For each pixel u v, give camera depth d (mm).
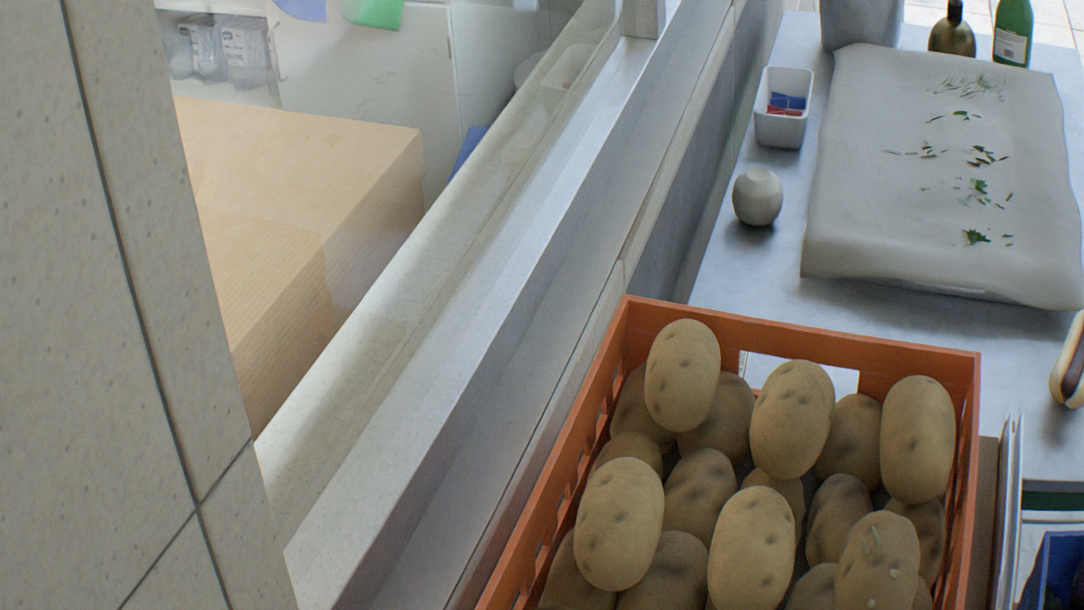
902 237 1171
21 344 315
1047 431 886
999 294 1067
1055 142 1240
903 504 605
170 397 390
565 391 869
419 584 708
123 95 354
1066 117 1382
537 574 642
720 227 1298
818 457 671
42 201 321
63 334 333
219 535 426
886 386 698
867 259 1124
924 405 598
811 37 1723
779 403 633
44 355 325
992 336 1030
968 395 655
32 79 312
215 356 416
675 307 761
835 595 518
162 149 376
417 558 729
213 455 419
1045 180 1173
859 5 1564
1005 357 997
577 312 948
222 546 428
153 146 371
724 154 1506
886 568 504
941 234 1149
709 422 704
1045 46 1586
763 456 627
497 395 869
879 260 1116
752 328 735
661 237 1158
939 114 1391
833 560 589
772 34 1920
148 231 372
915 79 1489
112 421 359
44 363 325
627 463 616
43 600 325
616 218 1067
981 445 752
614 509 586
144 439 377
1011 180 1220
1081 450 843
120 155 355
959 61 1479
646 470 614
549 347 912
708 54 1357
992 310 1066
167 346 387
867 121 1382
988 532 672
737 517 567
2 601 305
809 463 617
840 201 1222
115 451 361
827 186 1245
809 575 580
